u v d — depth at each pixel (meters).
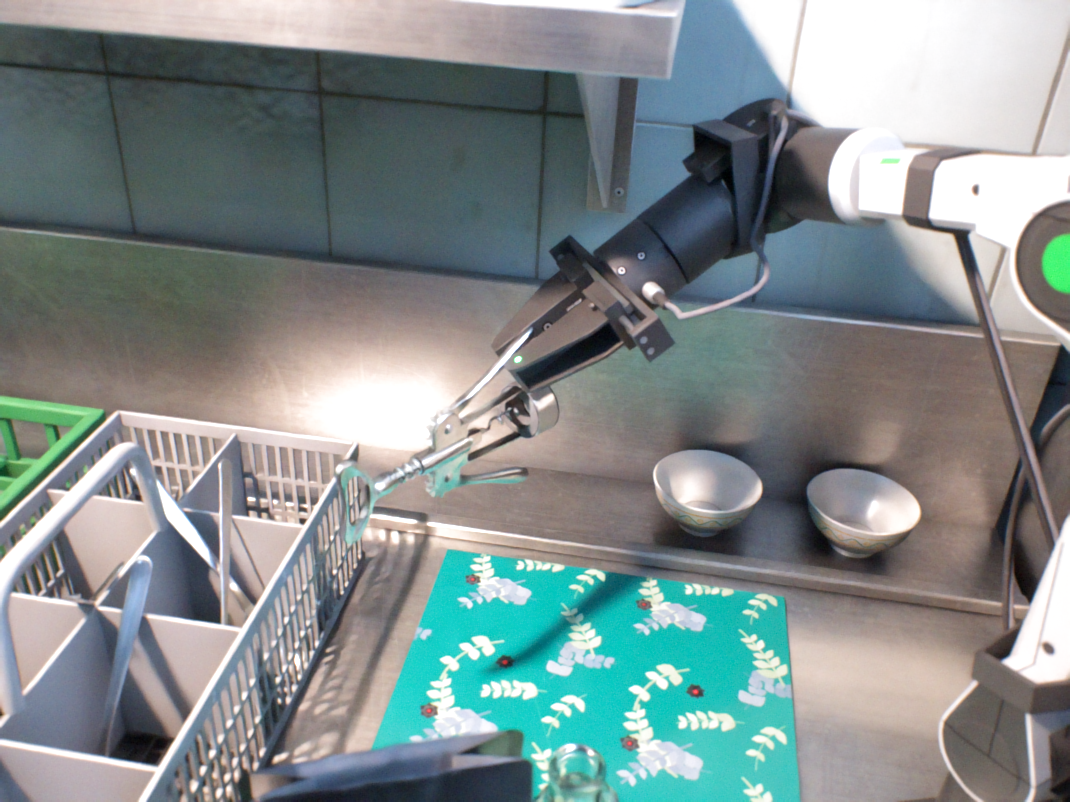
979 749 0.551
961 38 0.755
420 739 0.693
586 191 0.865
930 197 0.526
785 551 0.897
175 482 0.921
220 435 0.811
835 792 0.674
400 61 0.834
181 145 0.906
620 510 0.939
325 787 0.445
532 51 0.492
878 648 0.796
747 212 0.636
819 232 0.850
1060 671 0.517
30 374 1.040
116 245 0.943
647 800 0.658
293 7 0.500
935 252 0.842
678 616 0.813
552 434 0.971
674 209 0.641
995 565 0.894
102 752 0.604
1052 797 0.550
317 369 0.977
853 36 0.767
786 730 0.715
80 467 0.771
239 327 0.967
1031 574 0.878
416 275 0.907
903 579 0.850
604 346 0.646
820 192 0.588
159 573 0.704
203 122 0.891
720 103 0.809
